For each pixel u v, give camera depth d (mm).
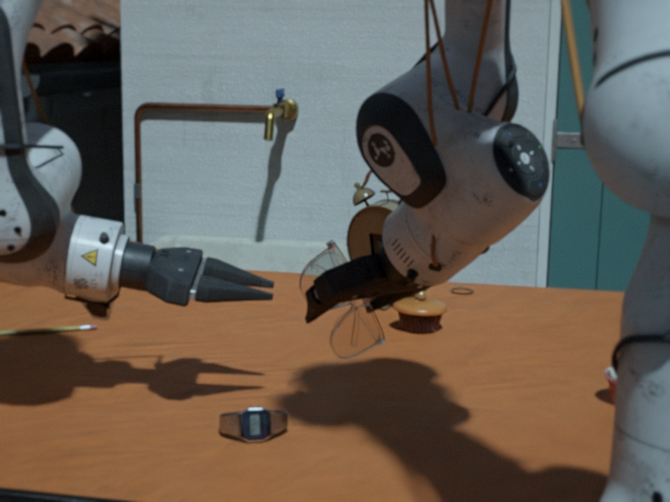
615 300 1756
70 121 3325
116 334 1508
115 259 1159
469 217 959
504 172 925
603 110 552
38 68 3055
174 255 1205
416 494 992
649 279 653
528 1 2310
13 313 1613
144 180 2556
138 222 2557
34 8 1017
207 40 2464
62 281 1153
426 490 1001
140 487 998
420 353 1440
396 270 1078
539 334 1544
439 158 953
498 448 1108
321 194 2478
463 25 1009
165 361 1387
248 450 1092
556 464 1068
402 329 1553
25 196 1025
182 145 2522
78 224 1160
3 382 1293
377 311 1660
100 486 999
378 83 2405
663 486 629
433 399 1256
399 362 1398
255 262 2495
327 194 2475
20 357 1394
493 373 1358
